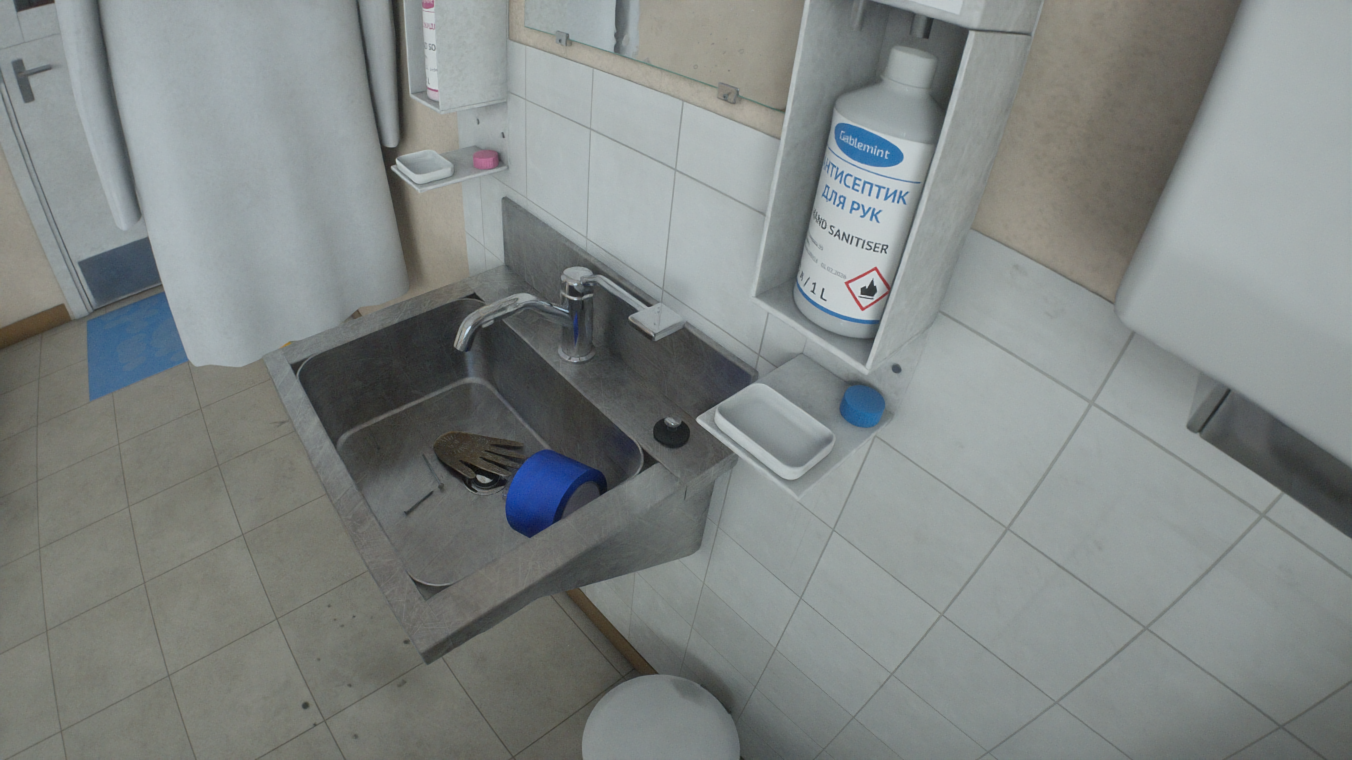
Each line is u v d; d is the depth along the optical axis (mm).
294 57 889
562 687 1269
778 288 497
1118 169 342
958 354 482
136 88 739
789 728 918
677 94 607
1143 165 329
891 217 390
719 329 691
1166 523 385
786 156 417
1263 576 334
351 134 1033
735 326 670
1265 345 203
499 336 920
